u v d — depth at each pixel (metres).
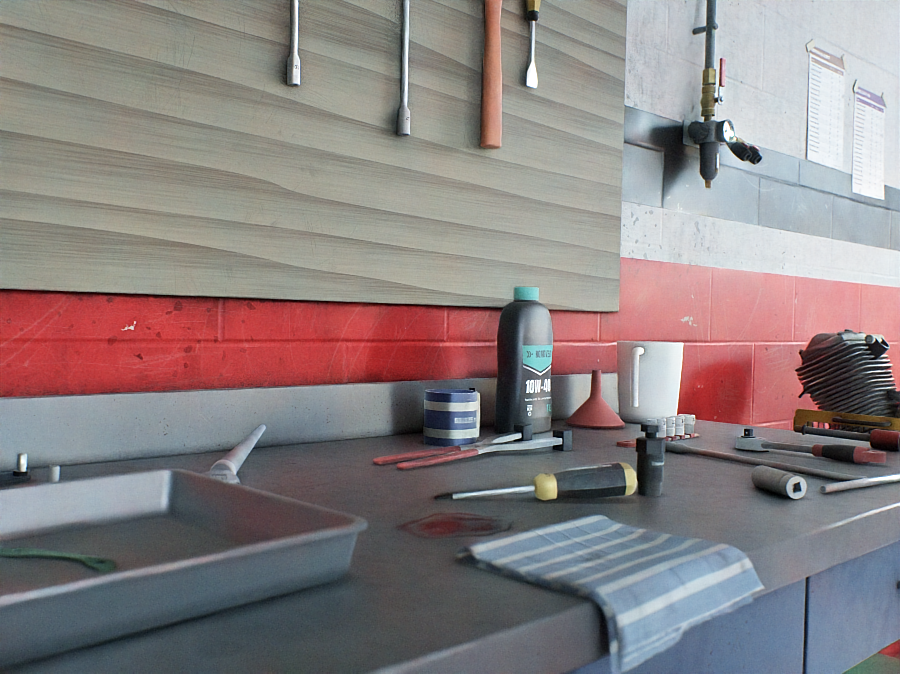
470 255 1.411
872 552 0.916
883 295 2.584
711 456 1.141
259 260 1.150
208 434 1.105
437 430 1.203
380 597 0.546
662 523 0.768
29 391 0.977
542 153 1.520
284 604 0.529
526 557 0.627
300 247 1.193
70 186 0.984
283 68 1.165
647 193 1.762
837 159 2.339
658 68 1.774
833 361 1.968
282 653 0.452
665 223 1.808
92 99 0.998
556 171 1.547
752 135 2.037
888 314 2.614
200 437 1.097
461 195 1.393
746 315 2.045
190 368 1.107
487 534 0.710
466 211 1.402
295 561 0.542
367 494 0.864
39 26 0.957
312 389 1.209
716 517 0.797
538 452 1.168
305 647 0.461
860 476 0.973
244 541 0.659
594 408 1.452
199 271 1.093
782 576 0.717
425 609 0.526
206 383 1.122
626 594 0.556
